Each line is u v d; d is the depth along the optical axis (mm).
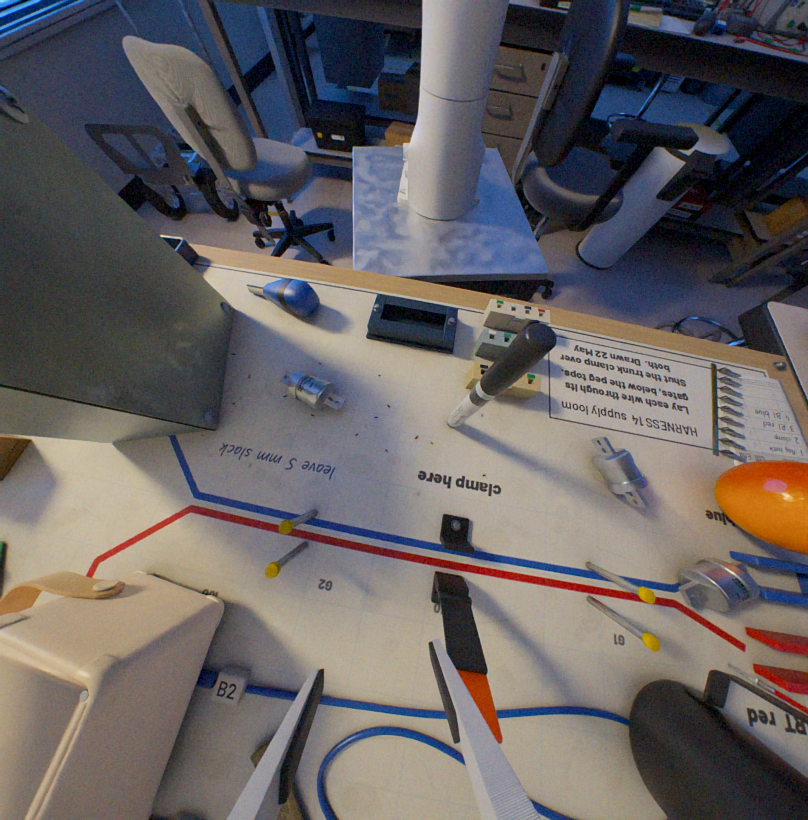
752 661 151
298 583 154
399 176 442
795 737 138
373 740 130
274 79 2116
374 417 194
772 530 146
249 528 163
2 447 161
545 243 1506
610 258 1370
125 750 92
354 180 431
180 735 126
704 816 96
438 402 202
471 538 169
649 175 1028
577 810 124
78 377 102
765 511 147
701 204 1293
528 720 136
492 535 170
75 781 77
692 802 101
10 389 85
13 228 86
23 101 969
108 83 1199
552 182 752
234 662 138
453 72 252
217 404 187
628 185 1129
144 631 105
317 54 2353
